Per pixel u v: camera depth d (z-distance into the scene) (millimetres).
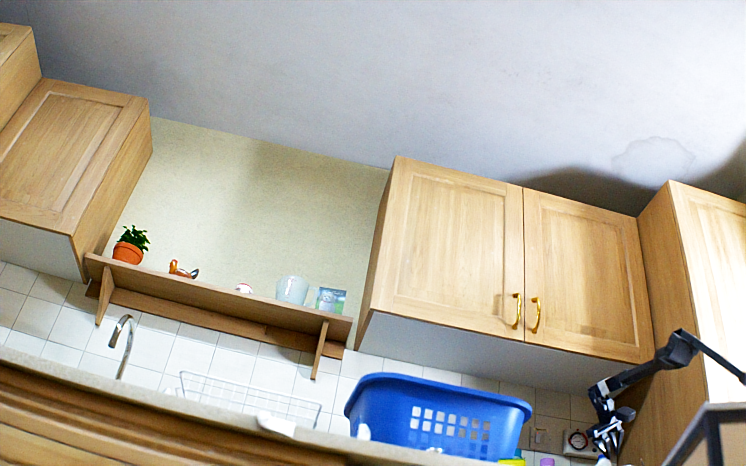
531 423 2201
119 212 2373
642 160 2538
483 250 2234
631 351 2087
